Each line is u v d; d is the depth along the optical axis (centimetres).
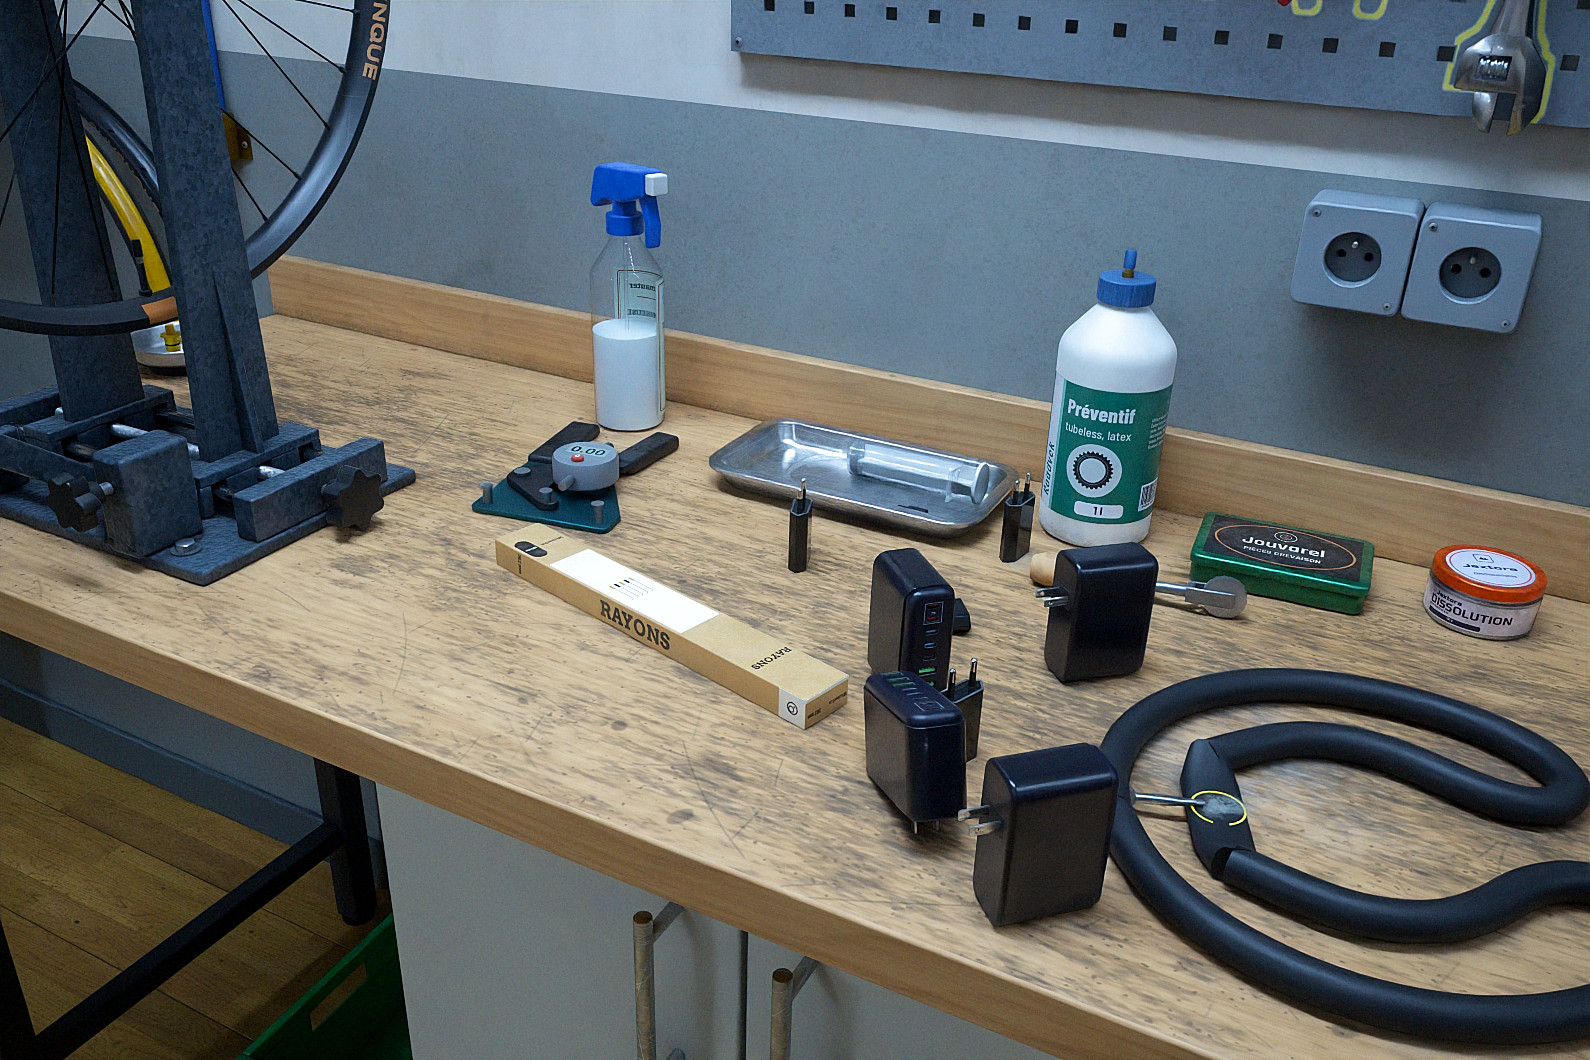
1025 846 64.7
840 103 115.4
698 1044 86.7
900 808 72.4
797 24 112.8
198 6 95.3
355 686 85.7
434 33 132.9
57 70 97.6
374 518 108.0
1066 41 103.0
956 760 70.7
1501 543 101.5
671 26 120.3
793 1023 81.5
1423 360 101.0
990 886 67.0
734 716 83.8
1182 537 108.8
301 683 85.9
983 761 80.2
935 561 103.7
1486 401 100.0
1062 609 86.7
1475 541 102.3
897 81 112.2
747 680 84.9
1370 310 96.6
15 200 175.0
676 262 129.6
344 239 149.5
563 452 112.0
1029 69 105.1
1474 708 82.8
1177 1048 61.1
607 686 86.5
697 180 125.0
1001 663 90.4
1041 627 94.9
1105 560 85.0
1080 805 64.6
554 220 134.7
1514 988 64.5
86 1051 165.5
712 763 79.3
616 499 111.3
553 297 138.5
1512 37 86.8
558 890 87.5
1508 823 76.1
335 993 175.1
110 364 114.1
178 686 89.5
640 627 91.0
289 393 133.2
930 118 112.1
